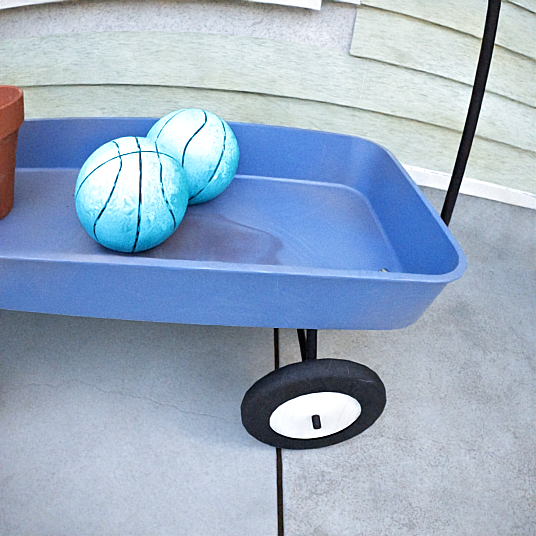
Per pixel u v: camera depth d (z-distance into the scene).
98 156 0.472
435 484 0.589
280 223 0.657
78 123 0.677
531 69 0.787
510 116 0.866
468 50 0.776
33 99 0.827
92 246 0.551
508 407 0.724
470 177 0.966
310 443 0.604
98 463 0.548
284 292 0.438
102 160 0.465
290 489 0.567
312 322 0.480
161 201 0.483
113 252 0.548
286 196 0.728
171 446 0.596
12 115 0.483
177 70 0.813
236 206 0.680
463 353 0.832
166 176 0.486
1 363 0.645
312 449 0.627
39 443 0.549
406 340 0.844
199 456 0.591
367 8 0.737
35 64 0.772
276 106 0.875
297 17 0.758
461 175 0.577
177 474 0.561
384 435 0.660
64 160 0.706
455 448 0.646
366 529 0.523
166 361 0.724
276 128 0.725
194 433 0.621
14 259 0.369
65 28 0.739
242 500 0.544
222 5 0.739
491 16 0.427
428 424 0.684
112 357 0.710
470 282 1.039
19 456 0.521
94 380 0.664
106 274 0.403
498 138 0.897
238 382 0.713
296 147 0.746
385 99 0.856
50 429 0.573
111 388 0.659
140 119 0.690
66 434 0.573
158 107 0.865
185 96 0.855
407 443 0.650
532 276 1.114
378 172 0.732
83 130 0.684
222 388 0.698
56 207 0.615
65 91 0.826
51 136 0.680
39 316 0.750
